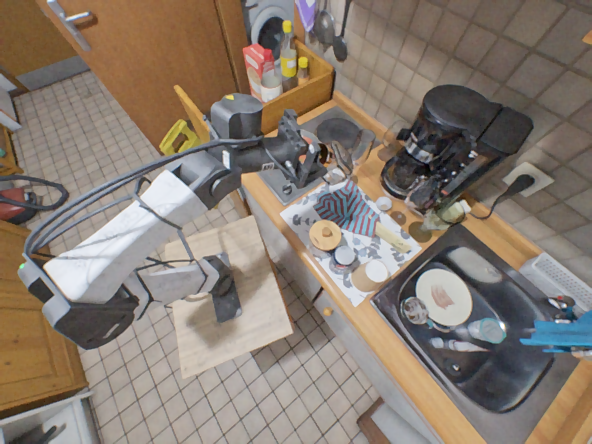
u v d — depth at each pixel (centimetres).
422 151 59.8
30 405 102.5
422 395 56.1
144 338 138.5
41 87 244.1
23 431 104.3
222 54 166.6
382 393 105.1
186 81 166.2
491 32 51.2
